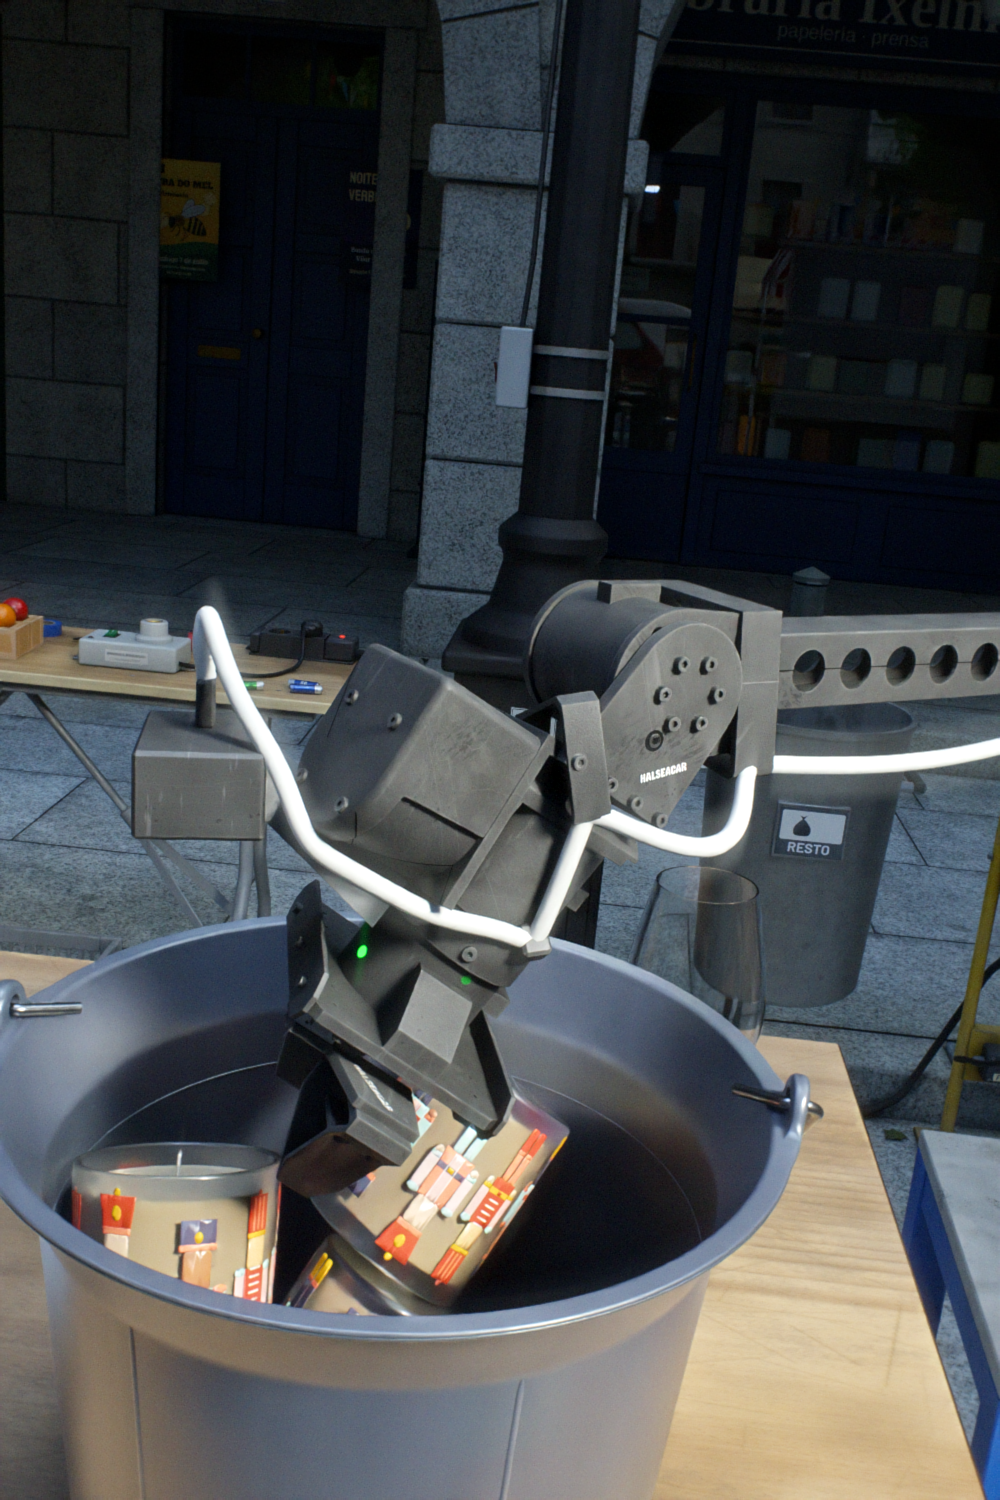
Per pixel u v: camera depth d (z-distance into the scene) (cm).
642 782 53.0
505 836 52.8
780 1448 69.6
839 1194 91.6
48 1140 55.9
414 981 52.1
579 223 210.0
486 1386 45.1
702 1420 71.0
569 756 50.8
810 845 212.2
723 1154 57.8
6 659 229.1
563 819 53.0
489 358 492.4
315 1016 49.9
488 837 50.8
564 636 55.1
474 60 465.6
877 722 231.0
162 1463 47.6
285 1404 44.8
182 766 49.4
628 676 51.4
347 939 58.7
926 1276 118.8
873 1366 76.0
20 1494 63.0
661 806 53.9
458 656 219.1
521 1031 69.0
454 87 468.3
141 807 49.5
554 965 68.9
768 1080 57.8
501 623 223.1
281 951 68.7
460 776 49.5
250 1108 68.6
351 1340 42.3
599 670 52.9
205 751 49.7
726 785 218.2
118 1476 49.6
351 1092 49.4
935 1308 119.5
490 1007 55.7
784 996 220.9
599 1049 66.7
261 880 254.4
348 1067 50.6
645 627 52.0
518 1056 69.2
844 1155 96.2
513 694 222.1
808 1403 72.8
